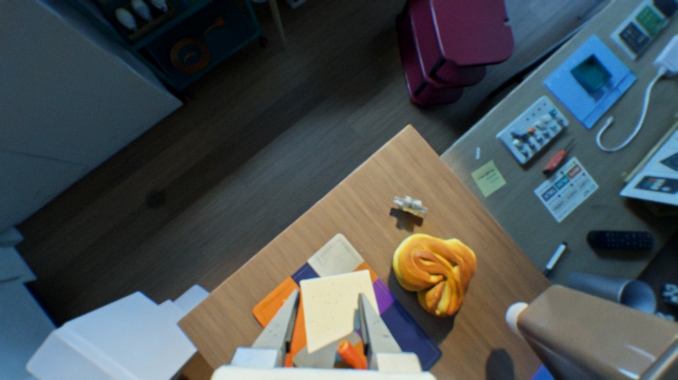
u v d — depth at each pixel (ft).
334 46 4.678
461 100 4.735
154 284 3.964
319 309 0.363
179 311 3.109
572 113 1.990
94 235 3.985
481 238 1.347
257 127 4.388
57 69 2.479
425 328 1.270
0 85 2.263
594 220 1.900
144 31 2.980
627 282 1.463
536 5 5.120
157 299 3.941
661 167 1.855
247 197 4.232
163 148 4.228
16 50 2.151
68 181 3.699
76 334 2.067
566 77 2.023
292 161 4.361
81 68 2.624
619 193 1.943
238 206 4.204
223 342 1.194
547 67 2.030
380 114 4.583
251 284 1.235
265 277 1.243
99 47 2.585
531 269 1.347
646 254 1.898
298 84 4.538
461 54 3.230
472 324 1.289
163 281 3.979
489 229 1.356
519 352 1.289
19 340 3.061
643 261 1.889
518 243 1.834
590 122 1.990
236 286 1.228
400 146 1.376
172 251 4.043
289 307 0.362
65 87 2.662
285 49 4.601
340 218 1.305
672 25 2.179
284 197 4.277
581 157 1.955
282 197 4.275
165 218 4.096
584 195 1.916
